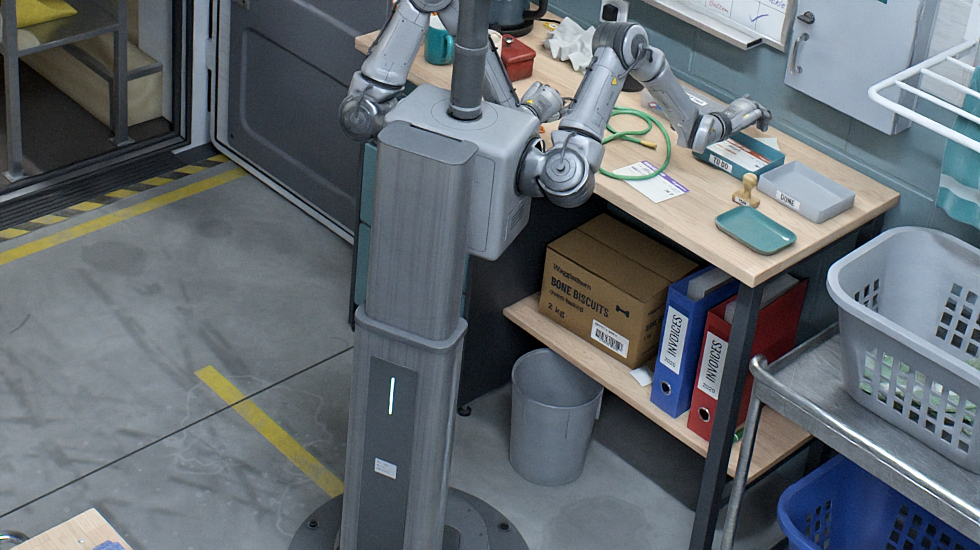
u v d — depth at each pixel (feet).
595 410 11.883
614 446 12.503
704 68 11.981
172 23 15.671
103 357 12.881
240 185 15.475
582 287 12.085
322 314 13.701
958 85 9.522
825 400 9.604
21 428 12.019
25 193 14.953
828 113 11.217
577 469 12.058
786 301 11.313
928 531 11.161
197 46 15.763
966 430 9.420
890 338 9.161
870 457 9.090
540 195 9.498
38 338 13.020
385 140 9.047
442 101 9.666
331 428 12.367
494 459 12.226
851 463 10.782
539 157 9.386
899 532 10.765
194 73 15.867
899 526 11.282
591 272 11.989
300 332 13.440
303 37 14.341
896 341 9.134
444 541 10.679
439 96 9.721
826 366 9.917
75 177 15.268
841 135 11.178
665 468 12.327
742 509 11.990
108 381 12.615
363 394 9.739
